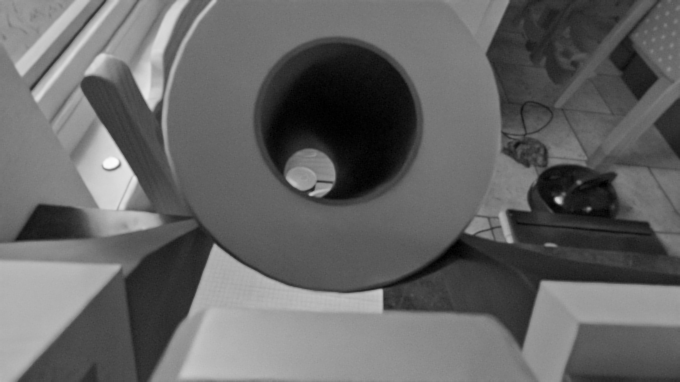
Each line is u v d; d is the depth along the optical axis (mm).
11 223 413
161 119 468
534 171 1897
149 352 80
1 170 393
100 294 60
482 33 1334
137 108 400
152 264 79
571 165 1699
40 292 59
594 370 63
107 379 64
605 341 61
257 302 402
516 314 78
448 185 106
